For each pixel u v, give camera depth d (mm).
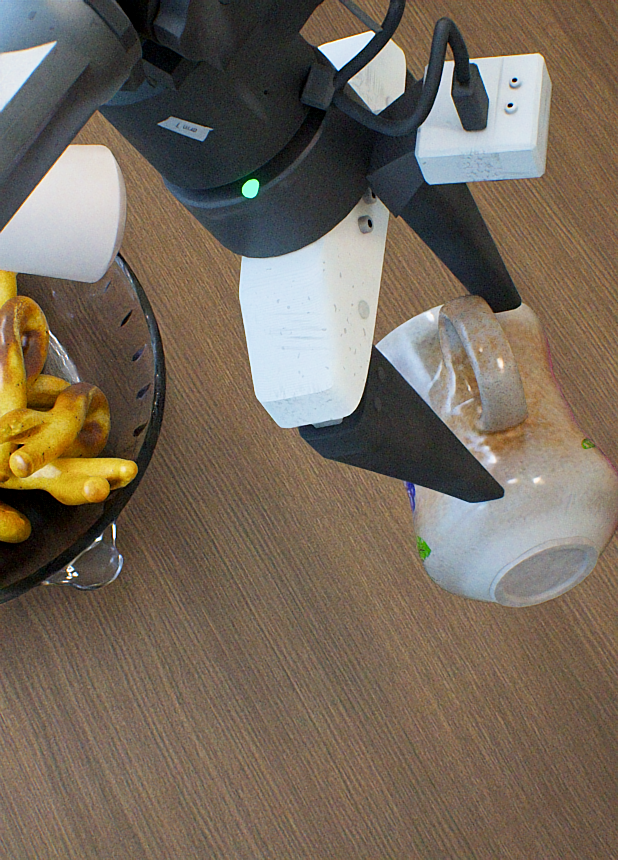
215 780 971
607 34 1243
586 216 1168
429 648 1018
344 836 963
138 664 997
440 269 1138
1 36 522
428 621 1026
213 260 1125
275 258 670
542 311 1131
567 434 784
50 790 959
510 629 1028
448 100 644
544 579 795
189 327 1100
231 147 630
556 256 1151
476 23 1235
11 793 956
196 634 1009
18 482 997
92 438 1023
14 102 519
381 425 681
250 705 992
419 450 704
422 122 614
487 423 769
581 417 1098
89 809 956
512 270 1143
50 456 975
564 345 1121
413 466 707
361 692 1002
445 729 997
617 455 1088
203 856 951
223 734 983
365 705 999
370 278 680
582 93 1216
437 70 606
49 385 1029
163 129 622
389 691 1004
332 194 654
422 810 974
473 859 964
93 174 885
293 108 634
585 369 1114
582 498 773
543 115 641
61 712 980
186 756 975
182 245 1128
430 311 807
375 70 707
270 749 982
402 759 986
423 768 985
